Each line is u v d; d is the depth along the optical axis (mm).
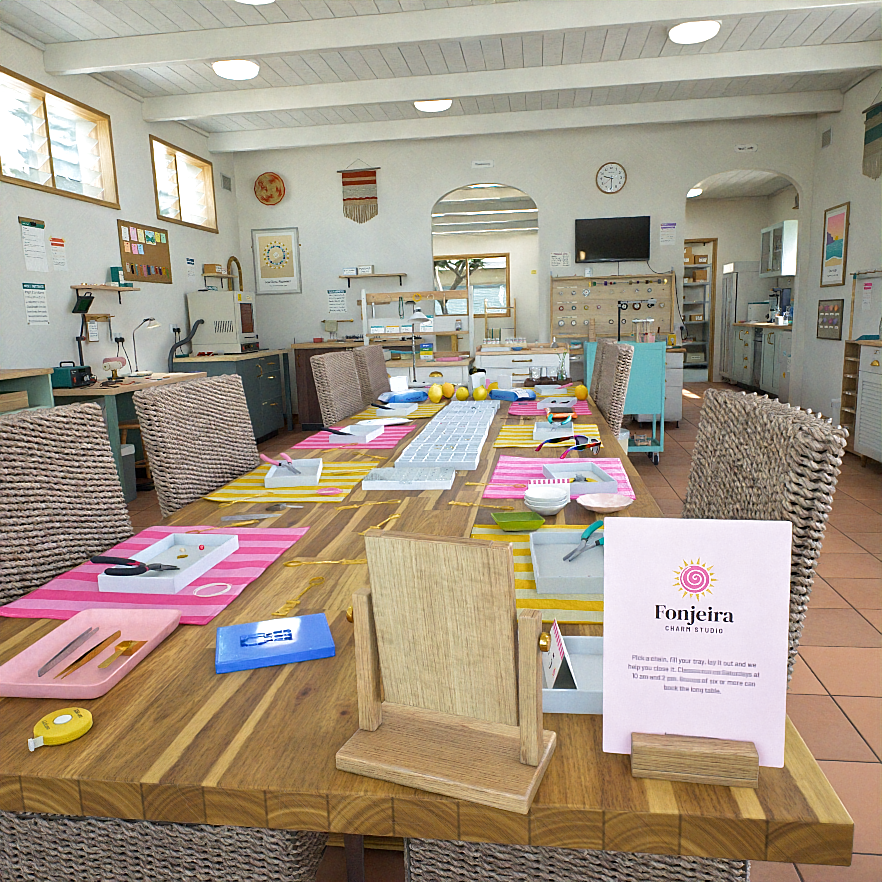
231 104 5790
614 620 625
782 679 602
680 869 946
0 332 4329
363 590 655
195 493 1707
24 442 1189
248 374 6450
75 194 5014
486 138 7300
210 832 1002
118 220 5531
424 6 4325
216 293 6453
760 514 946
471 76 5516
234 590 1065
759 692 607
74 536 1272
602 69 5387
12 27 4408
